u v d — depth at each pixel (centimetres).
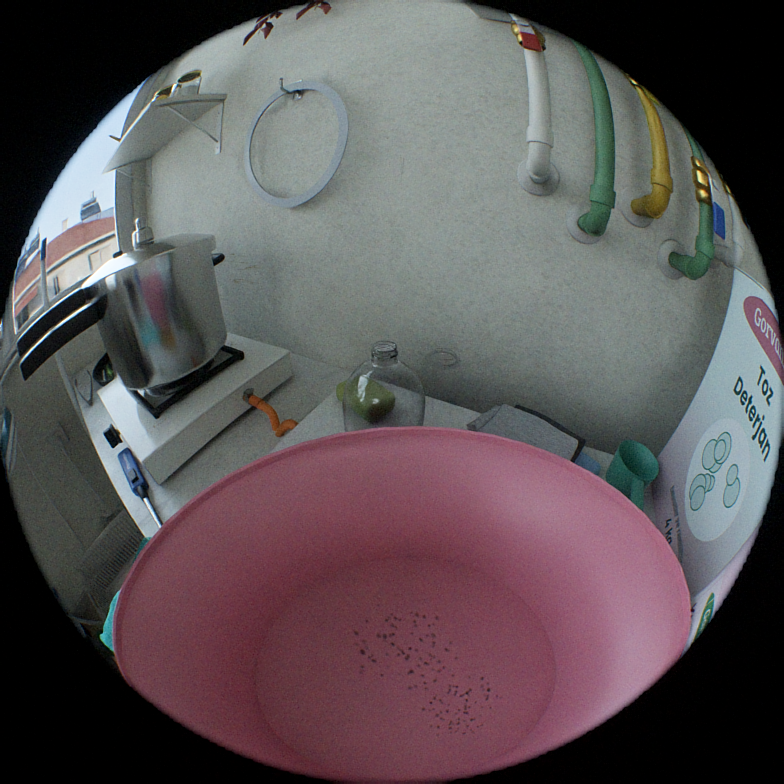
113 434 31.8
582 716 5.2
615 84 9.7
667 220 18.9
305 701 11.4
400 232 37.2
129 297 25.1
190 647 9.3
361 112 28.4
